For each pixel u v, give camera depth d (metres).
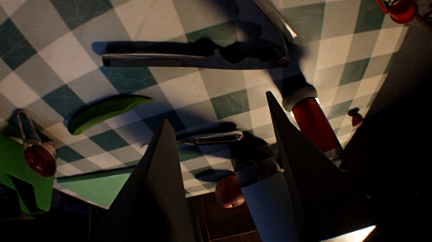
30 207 0.250
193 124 0.278
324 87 0.267
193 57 0.179
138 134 0.271
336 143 0.216
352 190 0.058
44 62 0.149
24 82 0.156
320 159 0.070
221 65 0.191
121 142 0.278
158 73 0.198
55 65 0.156
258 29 0.175
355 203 0.055
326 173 0.066
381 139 1.856
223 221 0.812
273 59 0.201
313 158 0.072
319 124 0.231
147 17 0.149
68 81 0.175
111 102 0.205
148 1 0.138
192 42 0.178
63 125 0.222
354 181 0.195
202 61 0.183
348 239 0.055
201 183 0.465
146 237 0.081
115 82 0.193
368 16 0.178
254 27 0.177
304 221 0.063
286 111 0.296
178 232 0.107
